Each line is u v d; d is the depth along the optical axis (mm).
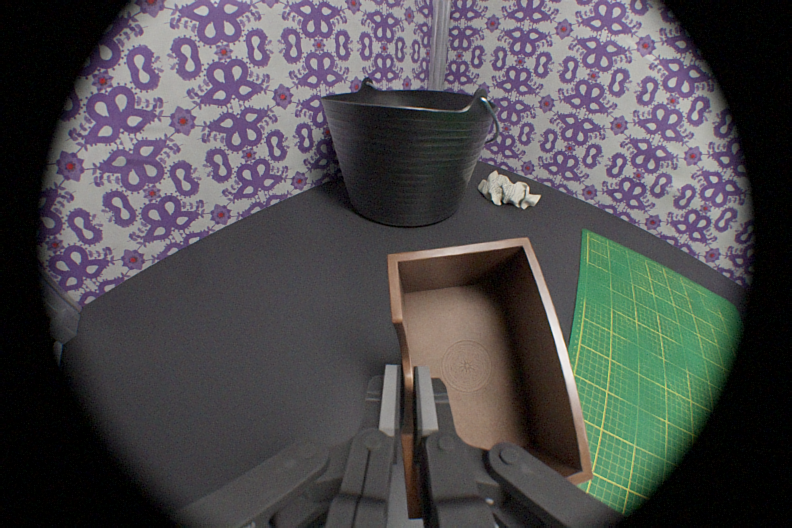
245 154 415
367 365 248
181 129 303
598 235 446
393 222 436
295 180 534
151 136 270
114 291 289
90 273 254
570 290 330
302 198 535
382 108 276
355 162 369
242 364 235
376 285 340
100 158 219
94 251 253
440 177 363
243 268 356
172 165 317
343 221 463
